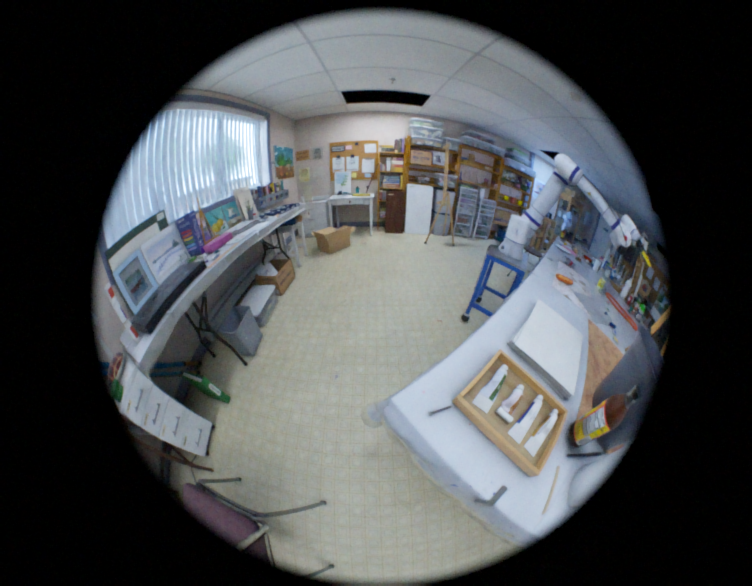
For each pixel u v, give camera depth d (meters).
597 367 0.247
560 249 1.226
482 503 0.118
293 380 0.985
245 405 0.780
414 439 0.241
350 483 0.539
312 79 0.755
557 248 1.224
